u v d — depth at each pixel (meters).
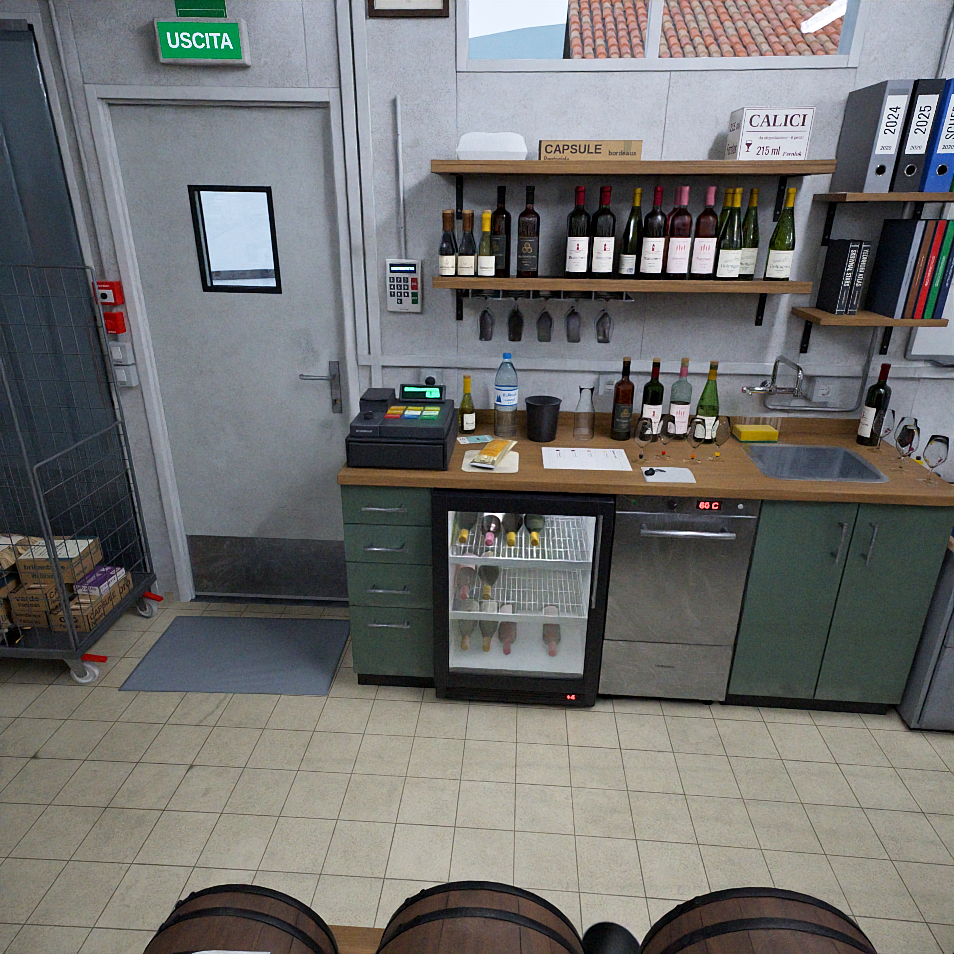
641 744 2.406
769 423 2.696
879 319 2.284
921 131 2.086
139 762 2.315
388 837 2.050
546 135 2.386
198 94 2.409
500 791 2.209
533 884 1.916
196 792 2.200
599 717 2.527
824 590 2.322
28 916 1.835
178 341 2.796
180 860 1.980
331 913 1.837
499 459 2.328
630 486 2.196
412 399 2.504
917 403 2.647
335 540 3.094
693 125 2.345
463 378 2.596
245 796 2.186
